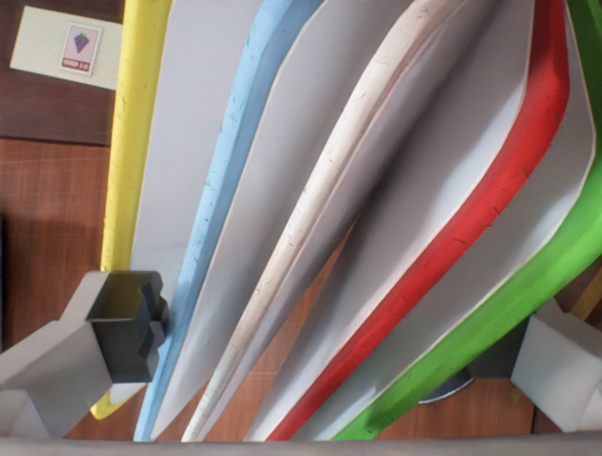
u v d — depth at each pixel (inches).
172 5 2.80
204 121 3.90
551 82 2.26
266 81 2.62
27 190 15.94
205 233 3.34
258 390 15.69
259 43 2.37
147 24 2.75
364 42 3.67
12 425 2.79
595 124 2.63
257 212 4.07
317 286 15.57
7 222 15.98
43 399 3.37
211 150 4.31
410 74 2.77
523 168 2.17
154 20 2.78
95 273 4.07
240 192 3.35
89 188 15.84
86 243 15.87
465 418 15.42
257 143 3.03
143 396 15.86
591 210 2.24
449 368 3.01
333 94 3.82
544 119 2.16
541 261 2.47
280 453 2.34
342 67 3.58
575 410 3.40
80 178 15.85
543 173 2.96
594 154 2.48
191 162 4.17
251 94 2.57
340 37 3.14
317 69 3.14
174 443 2.43
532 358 3.65
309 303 15.59
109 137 15.79
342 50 3.34
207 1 3.00
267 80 2.62
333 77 3.54
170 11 2.82
